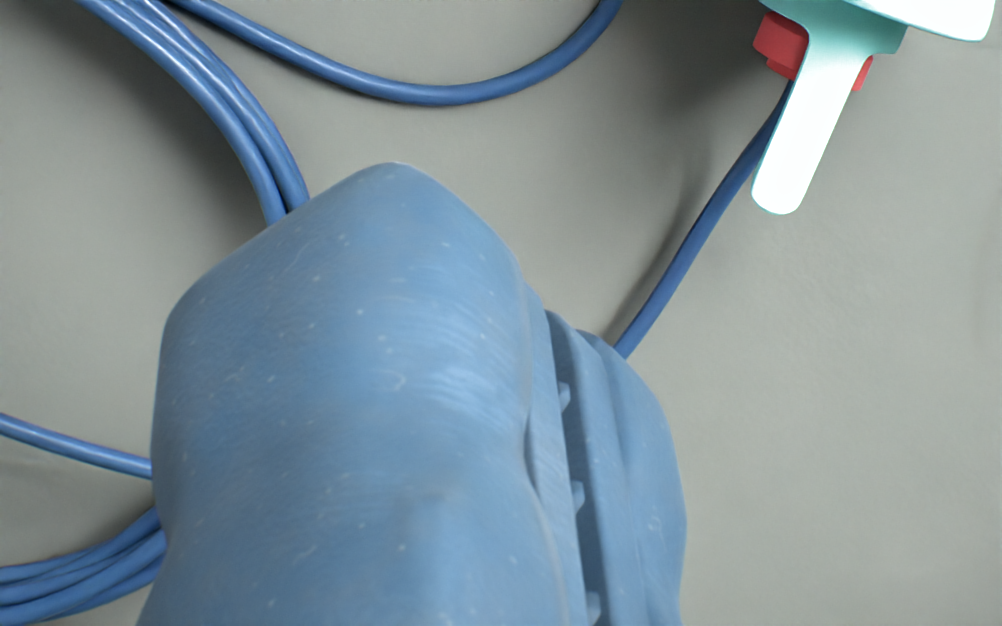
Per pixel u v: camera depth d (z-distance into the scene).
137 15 0.203
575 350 0.125
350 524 0.097
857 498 0.241
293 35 0.216
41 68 0.212
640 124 0.224
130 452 0.225
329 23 0.216
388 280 0.113
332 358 0.110
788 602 0.243
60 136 0.215
